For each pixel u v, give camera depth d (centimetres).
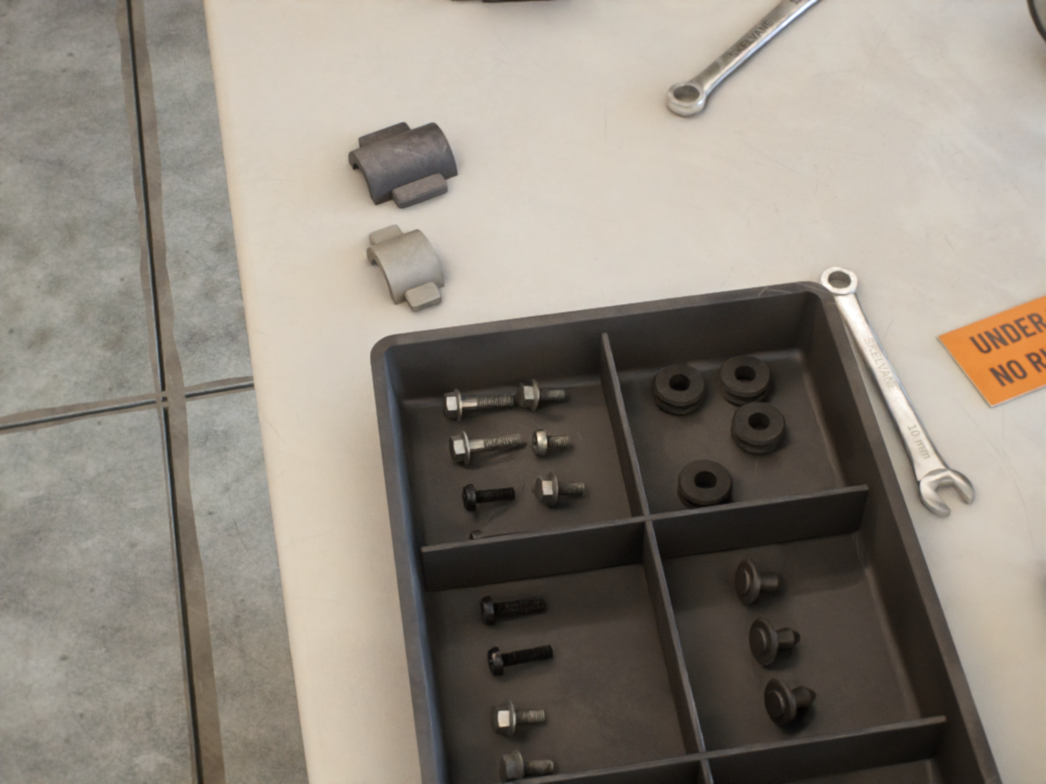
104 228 186.2
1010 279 80.7
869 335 78.1
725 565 71.0
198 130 195.5
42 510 163.3
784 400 76.2
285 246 83.1
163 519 162.3
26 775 146.2
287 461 75.1
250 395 171.4
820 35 91.8
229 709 149.7
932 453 74.0
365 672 68.6
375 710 67.5
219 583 157.8
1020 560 71.0
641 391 76.7
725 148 86.6
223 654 153.2
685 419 75.7
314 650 69.2
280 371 78.3
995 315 79.1
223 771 146.0
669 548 70.4
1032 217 83.1
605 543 69.4
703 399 75.9
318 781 65.8
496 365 75.7
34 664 152.9
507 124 88.0
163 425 169.3
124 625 155.2
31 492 164.7
